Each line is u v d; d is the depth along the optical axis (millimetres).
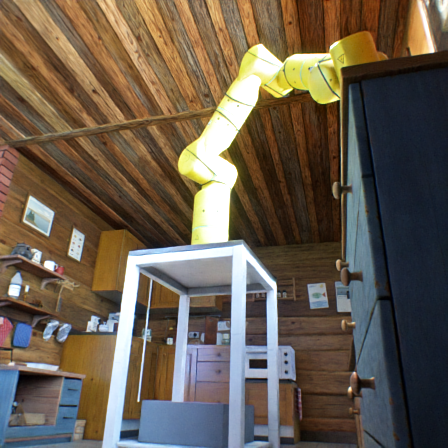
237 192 4020
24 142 3336
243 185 3904
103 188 4040
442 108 602
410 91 629
